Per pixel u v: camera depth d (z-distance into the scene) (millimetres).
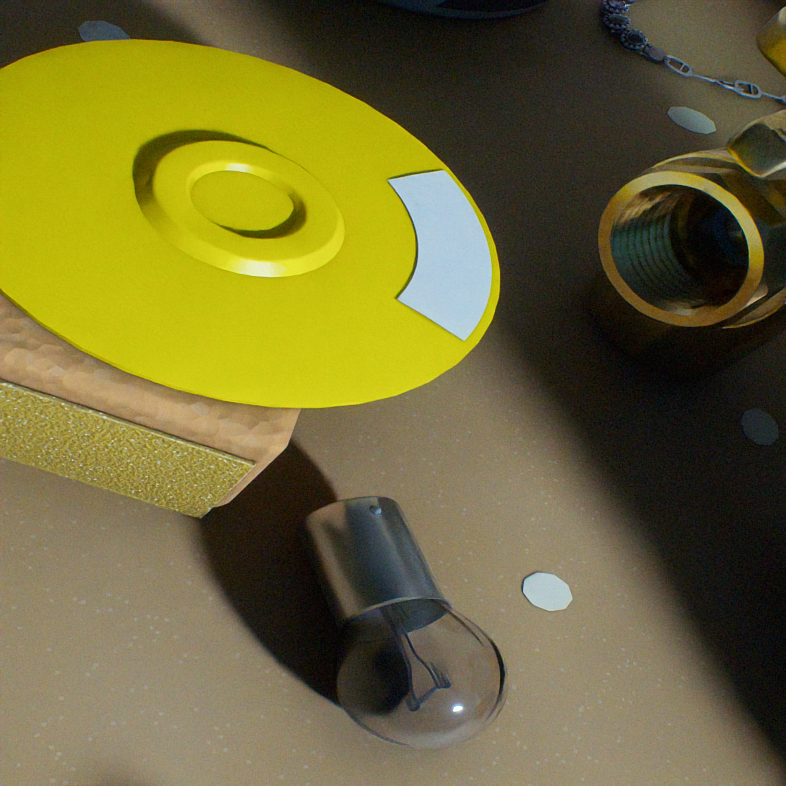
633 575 242
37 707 186
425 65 305
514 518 239
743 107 348
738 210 223
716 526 257
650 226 248
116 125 216
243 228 212
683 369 275
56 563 200
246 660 203
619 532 247
